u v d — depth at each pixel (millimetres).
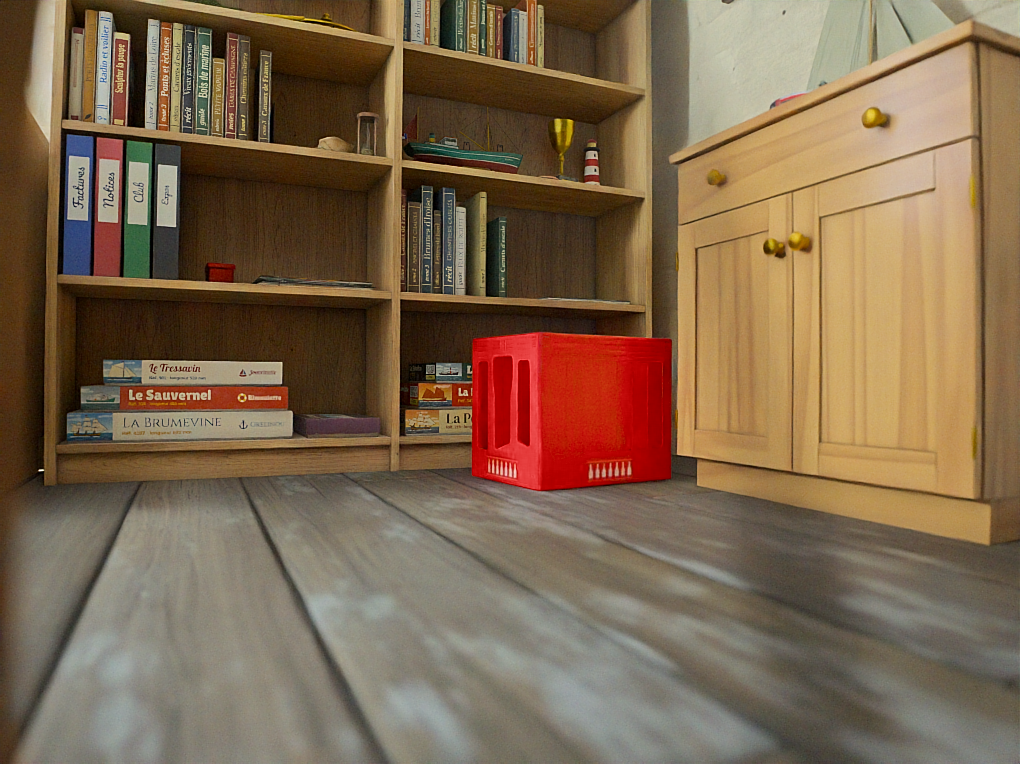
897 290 1132
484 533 1125
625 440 1678
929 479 1072
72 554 954
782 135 1351
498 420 1842
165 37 1703
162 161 1663
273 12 2042
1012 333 1042
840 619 714
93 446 1603
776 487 76
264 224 2033
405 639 658
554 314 2296
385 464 1889
